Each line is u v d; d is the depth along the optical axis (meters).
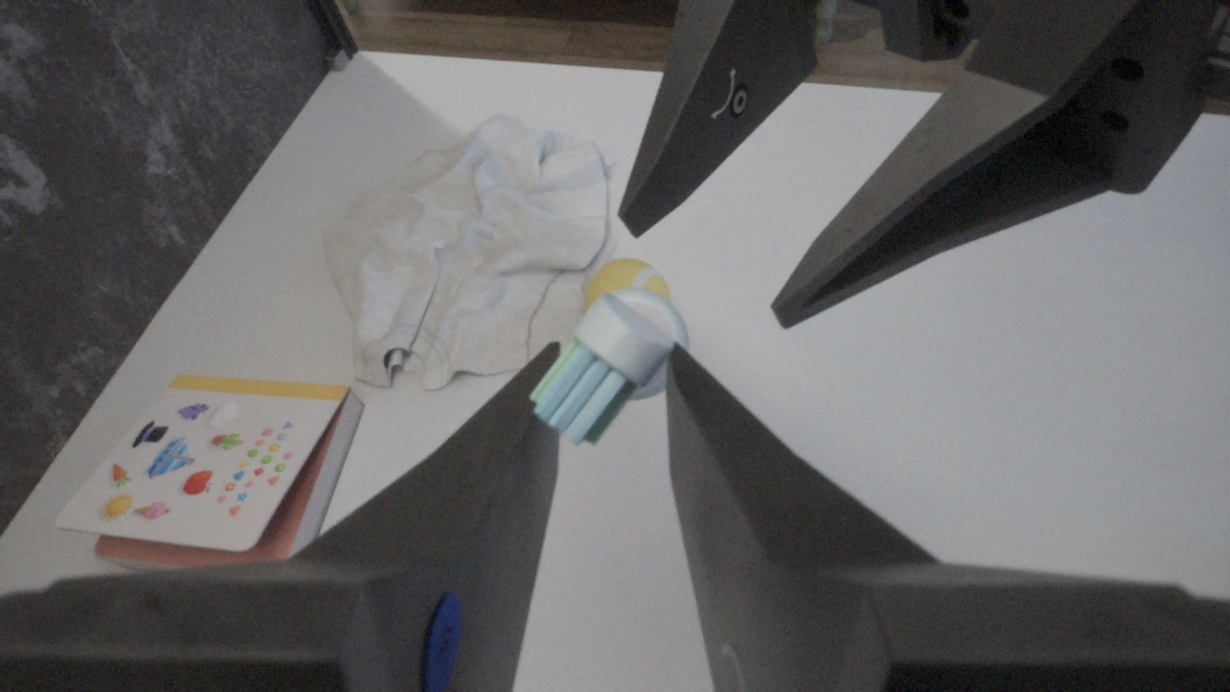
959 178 0.163
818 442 0.537
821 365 0.570
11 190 0.557
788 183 0.672
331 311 0.669
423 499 0.083
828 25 1.845
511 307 0.638
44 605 0.051
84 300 0.628
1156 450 0.500
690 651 0.475
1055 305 0.569
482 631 0.084
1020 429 0.521
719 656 0.097
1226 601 0.051
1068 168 0.168
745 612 0.083
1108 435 0.510
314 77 0.843
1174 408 0.513
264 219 0.746
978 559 0.479
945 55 0.185
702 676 0.466
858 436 0.535
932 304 0.584
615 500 0.536
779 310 0.152
